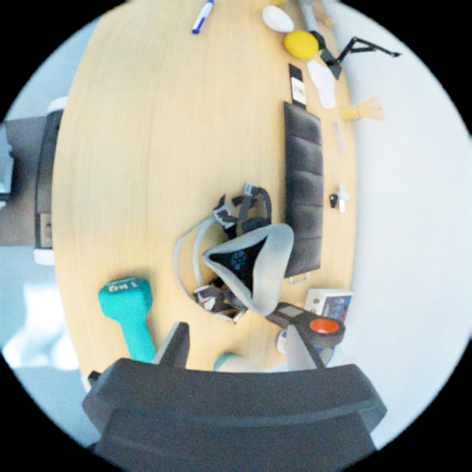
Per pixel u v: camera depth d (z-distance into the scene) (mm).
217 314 318
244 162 328
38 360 671
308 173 383
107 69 195
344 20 428
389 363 452
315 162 382
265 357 406
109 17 165
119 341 249
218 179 307
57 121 498
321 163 393
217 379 69
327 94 409
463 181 293
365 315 537
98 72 189
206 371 73
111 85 205
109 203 232
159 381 64
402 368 414
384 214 492
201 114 280
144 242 261
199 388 64
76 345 215
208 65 272
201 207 298
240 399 60
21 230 531
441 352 323
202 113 280
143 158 247
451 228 336
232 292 294
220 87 289
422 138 369
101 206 226
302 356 102
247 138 326
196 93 270
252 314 370
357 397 54
